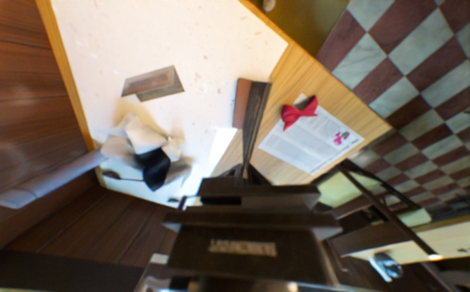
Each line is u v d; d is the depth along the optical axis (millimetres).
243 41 178
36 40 209
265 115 249
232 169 112
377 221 1082
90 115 266
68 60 206
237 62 194
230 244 53
